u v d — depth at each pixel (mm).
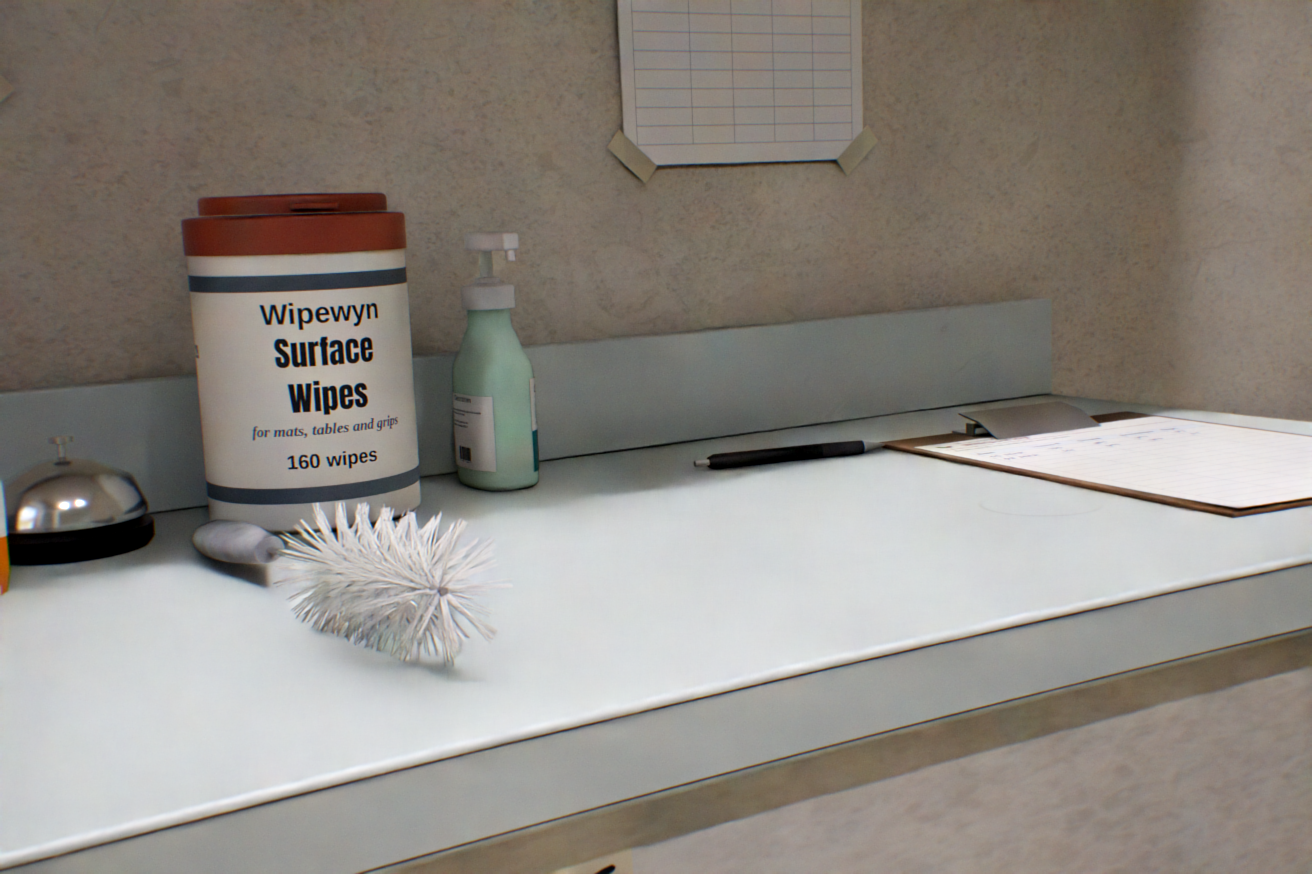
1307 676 809
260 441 890
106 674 644
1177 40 1430
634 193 1160
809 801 653
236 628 704
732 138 1195
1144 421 1170
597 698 581
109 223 975
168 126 987
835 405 1247
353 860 524
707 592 729
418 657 603
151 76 979
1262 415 1543
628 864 609
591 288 1150
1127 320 1437
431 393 1068
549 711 569
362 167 1052
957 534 831
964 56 1307
